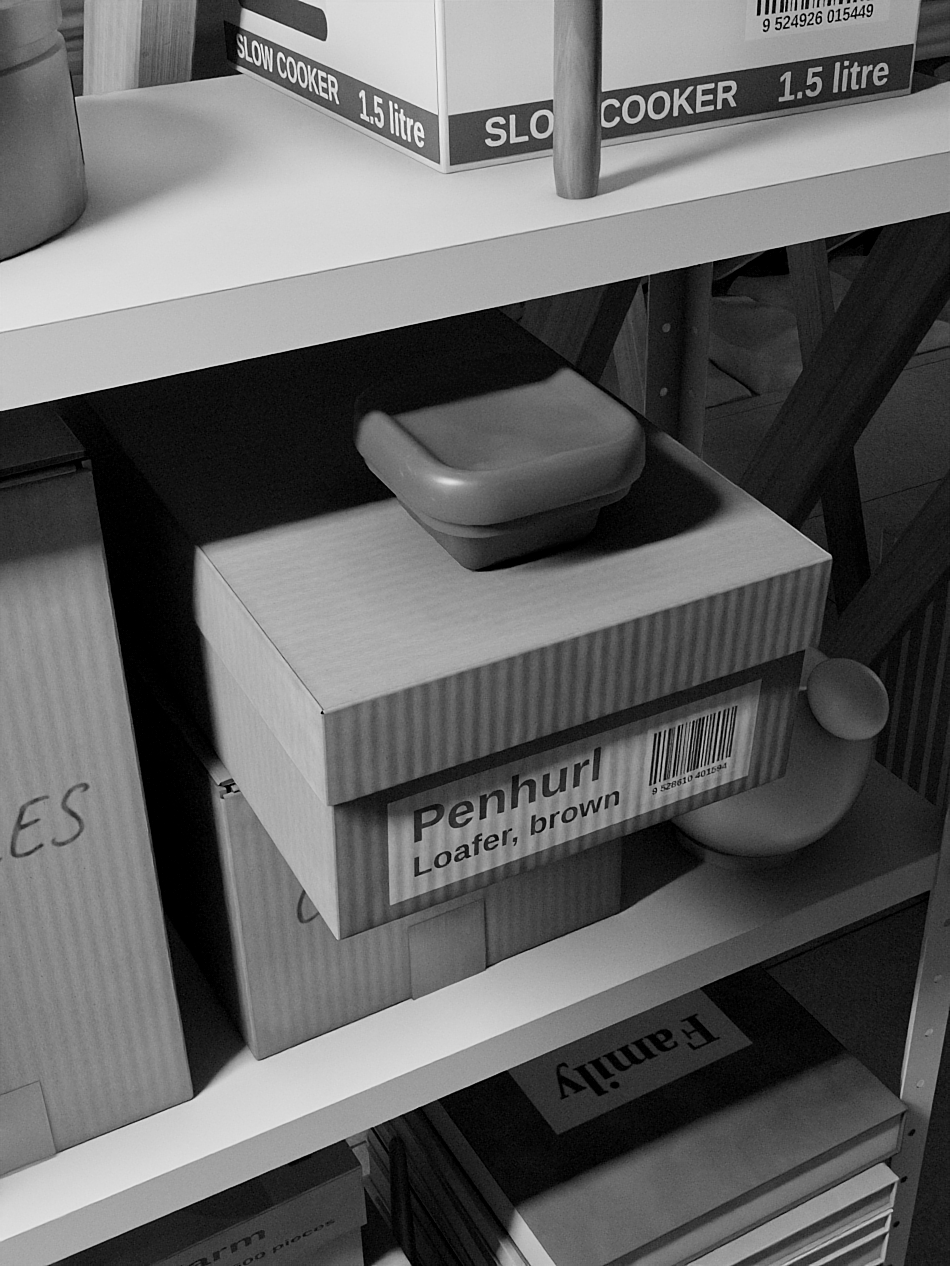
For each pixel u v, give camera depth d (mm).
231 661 711
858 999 2497
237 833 800
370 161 766
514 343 897
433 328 913
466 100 731
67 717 713
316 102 850
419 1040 892
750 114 809
